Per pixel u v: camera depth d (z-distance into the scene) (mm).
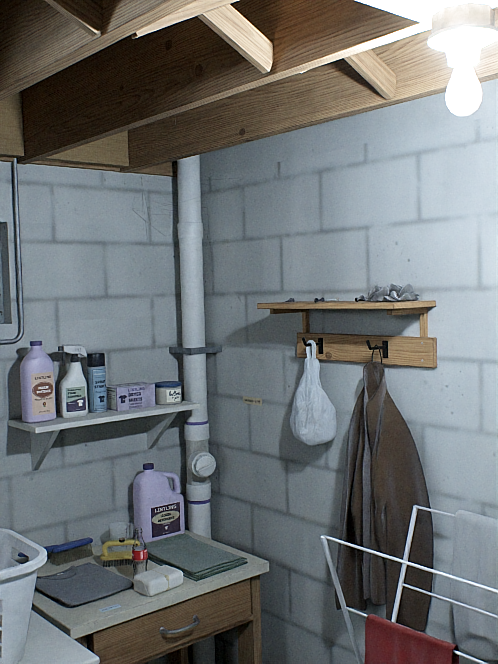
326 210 2563
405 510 2325
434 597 2310
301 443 2718
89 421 2585
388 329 2388
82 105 2240
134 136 2781
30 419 2531
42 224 2693
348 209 2488
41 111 2445
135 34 1360
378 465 2307
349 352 2493
